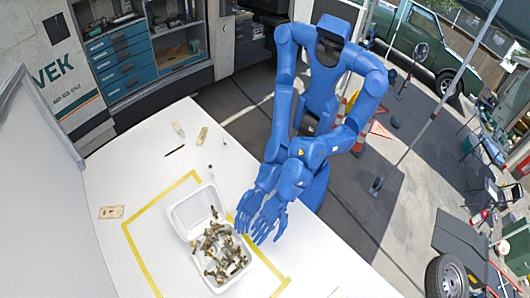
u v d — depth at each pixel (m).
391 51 5.520
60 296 0.257
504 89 3.282
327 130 0.974
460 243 1.358
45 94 0.799
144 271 0.608
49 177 0.458
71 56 0.845
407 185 1.948
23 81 0.405
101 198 0.756
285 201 0.596
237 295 0.609
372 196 1.826
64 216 0.462
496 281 1.055
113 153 0.924
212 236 0.712
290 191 0.574
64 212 0.474
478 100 4.424
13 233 0.202
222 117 2.341
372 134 2.433
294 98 2.725
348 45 0.620
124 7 1.249
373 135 2.423
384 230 1.599
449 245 1.394
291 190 0.573
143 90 1.582
